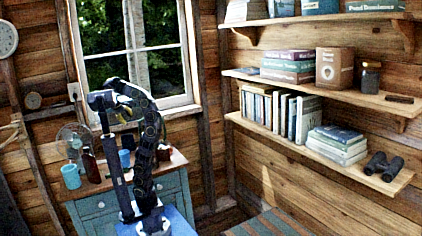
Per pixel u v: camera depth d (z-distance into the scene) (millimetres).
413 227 856
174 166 1426
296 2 1201
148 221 1057
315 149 1087
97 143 1723
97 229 1300
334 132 1029
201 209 2245
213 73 2041
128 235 1123
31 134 1458
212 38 1960
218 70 2057
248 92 1508
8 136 1403
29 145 1347
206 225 2094
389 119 906
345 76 943
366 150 986
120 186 928
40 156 1539
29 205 1560
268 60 1218
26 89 1404
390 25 814
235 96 1946
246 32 1513
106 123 860
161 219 1113
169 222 1147
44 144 1537
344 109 1103
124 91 957
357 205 1119
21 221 1390
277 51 1159
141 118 1700
